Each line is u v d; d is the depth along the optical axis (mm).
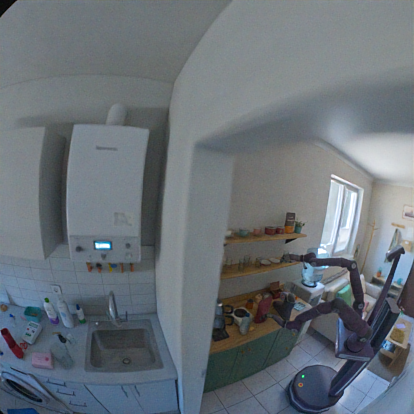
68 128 767
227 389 1222
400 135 134
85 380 472
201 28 485
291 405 920
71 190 658
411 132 112
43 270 805
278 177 1568
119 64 707
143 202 1095
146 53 648
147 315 1205
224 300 1523
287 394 1072
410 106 75
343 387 754
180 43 592
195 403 742
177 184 659
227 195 547
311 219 1930
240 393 1169
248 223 1504
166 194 848
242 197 1428
